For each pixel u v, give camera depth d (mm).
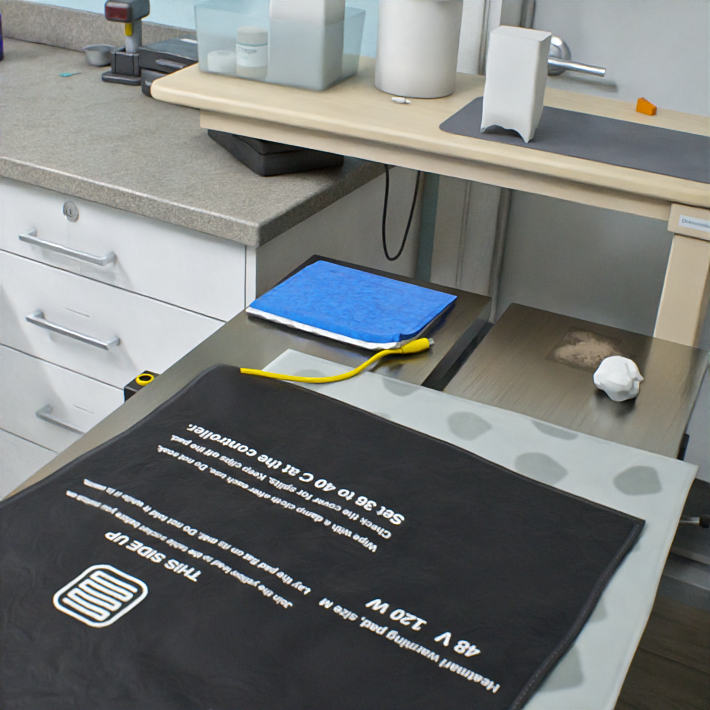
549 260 2304
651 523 1128
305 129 1691
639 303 2245
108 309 1874
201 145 1924
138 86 2234
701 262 1526
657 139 1662
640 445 1267
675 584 2358
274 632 944
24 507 1079
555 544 1079
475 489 1154
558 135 1640
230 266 1708
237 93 1733
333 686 892
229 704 866
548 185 1576
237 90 1749
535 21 2114
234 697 873
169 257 1761
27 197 1862
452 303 1565
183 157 1862
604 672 932
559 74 2131
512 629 966
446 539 1077
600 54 2079
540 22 2110
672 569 2400
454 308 1552
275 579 1005
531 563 1050
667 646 2183
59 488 1111
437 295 1567
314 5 1721
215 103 1710
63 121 2002
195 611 961
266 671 901
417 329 1452
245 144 1824
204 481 1132
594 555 1068
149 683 879
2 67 2313
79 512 1074
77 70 2320
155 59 2113
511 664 926
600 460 1226
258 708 866
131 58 2234
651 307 2236
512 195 2285
